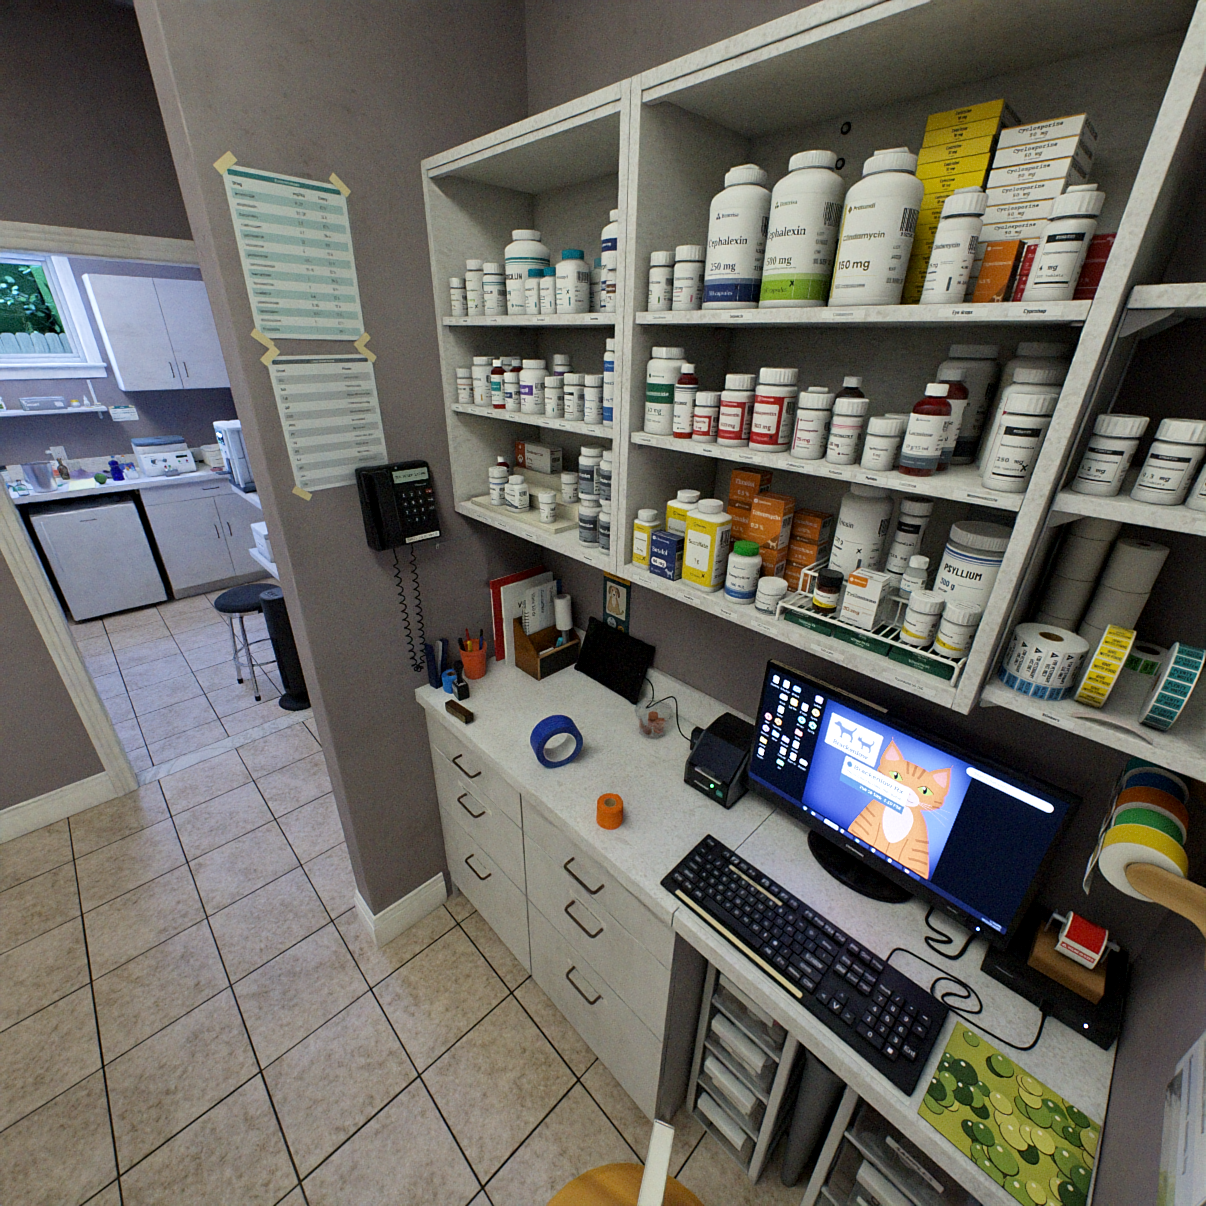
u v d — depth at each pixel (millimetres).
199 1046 1587
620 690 1597
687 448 921
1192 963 702
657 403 953
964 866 902
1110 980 868
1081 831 928
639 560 1086
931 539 956
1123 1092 732
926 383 895
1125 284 512
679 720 1510
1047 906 1002
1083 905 959
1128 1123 677
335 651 1420
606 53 1137
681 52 1029
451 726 1501
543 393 1200
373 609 1456
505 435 1543
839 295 702
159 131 1893
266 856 2167
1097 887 935
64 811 2309
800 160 705
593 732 1458
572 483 1321
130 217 1909
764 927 957
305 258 1110
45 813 2266
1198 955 696
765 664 1295
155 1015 1657
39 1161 1362
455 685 1564
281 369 1141
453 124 1221
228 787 2492
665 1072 1287
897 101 816
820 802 1077
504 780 1403
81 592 3778
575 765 1345
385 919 1824
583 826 1177
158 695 3115
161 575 4545
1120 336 553
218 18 923
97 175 1827
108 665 3386
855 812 1026
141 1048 1580
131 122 1842
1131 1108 687
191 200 1019
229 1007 1680
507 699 1586
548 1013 1678
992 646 677
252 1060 1558
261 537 3535
